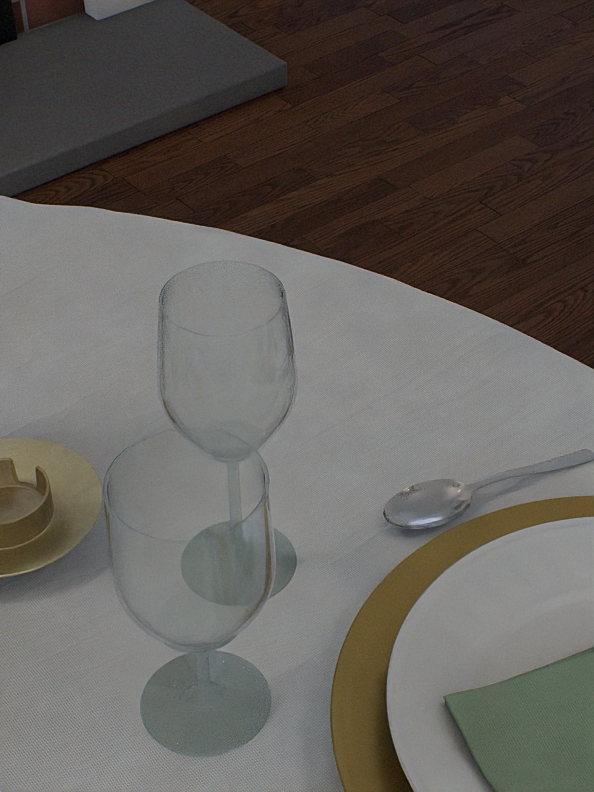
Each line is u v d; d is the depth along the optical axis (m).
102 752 0.803
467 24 3.063
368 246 2.476
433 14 3.099
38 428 1.002
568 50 2.972
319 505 0.942
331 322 1.077
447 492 0.942
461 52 2.974
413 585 0.869
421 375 1.035
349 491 0.951
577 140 2.717
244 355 1.056
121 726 0.816
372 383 1.031
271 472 0.966
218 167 2.668
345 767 0.772
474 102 2.826
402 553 0.910
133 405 1.018
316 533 0.924
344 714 0.798
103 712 0.823
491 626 0.842
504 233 2.498
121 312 1.094
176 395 1.025
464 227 2.514
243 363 1.049
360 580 0.894
